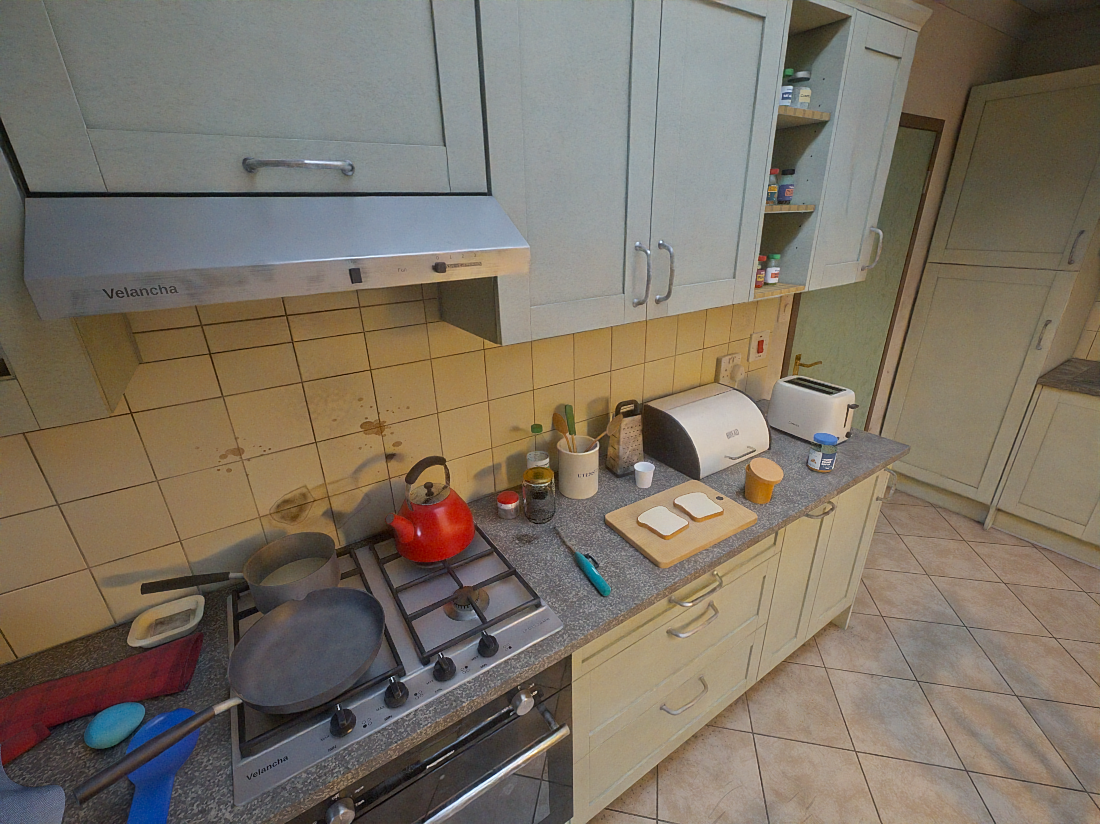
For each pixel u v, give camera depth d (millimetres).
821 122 1369
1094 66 2003
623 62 942
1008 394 2477
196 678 907
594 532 1292
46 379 620
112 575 1001
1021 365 2409
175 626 1005
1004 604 2186
